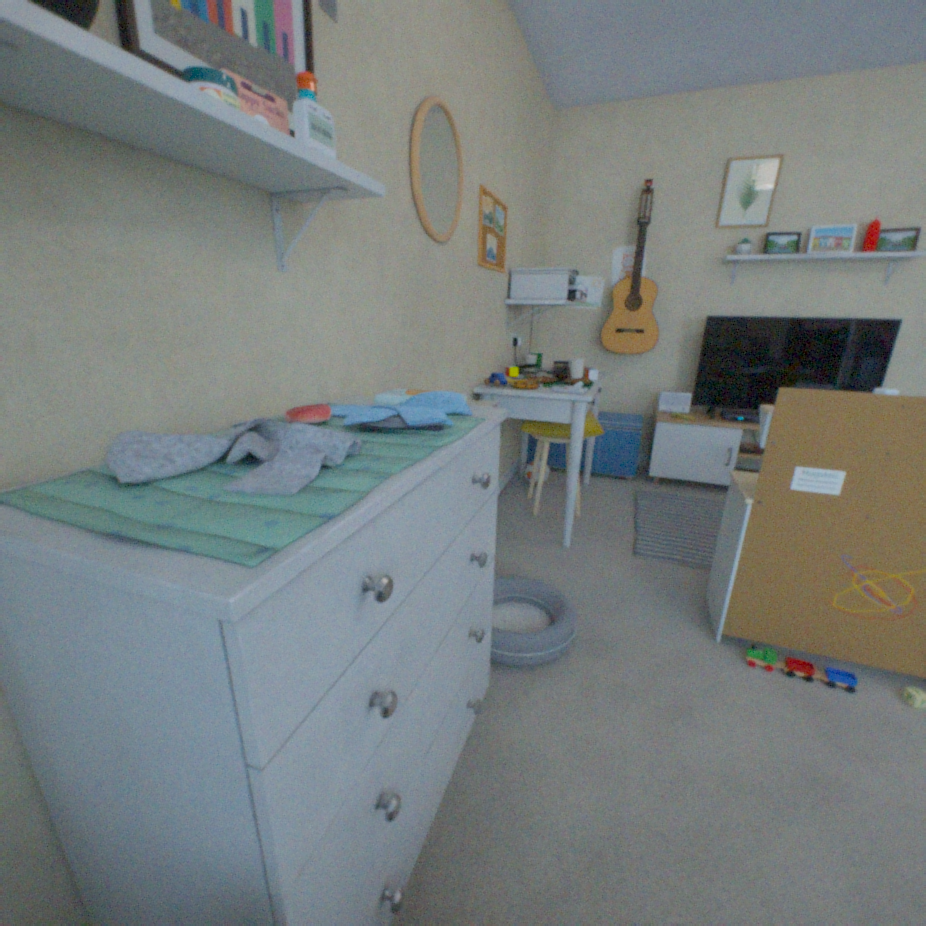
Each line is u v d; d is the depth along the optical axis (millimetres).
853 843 981
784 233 2693
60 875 669
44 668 506
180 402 755
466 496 884
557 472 3254
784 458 1346
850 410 1258
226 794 448
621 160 2916
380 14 1129
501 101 2022
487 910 860
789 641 1494
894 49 2242
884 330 2538
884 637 1393
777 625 1492
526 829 996
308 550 422
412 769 790
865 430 1259
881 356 2575
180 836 510
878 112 2457
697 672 1445
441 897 878
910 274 2600
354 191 852
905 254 2451
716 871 927
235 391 857
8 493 519
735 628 1543
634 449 3024
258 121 592
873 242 2533
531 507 2657
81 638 458
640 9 1983
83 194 591
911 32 2107
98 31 584
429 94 1409
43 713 542
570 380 2230
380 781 669
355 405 996
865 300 2701
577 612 1726
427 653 788
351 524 485
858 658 1436
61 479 563
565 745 1192
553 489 2936
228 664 389
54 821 633
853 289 2706
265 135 605
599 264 3131
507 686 1378
